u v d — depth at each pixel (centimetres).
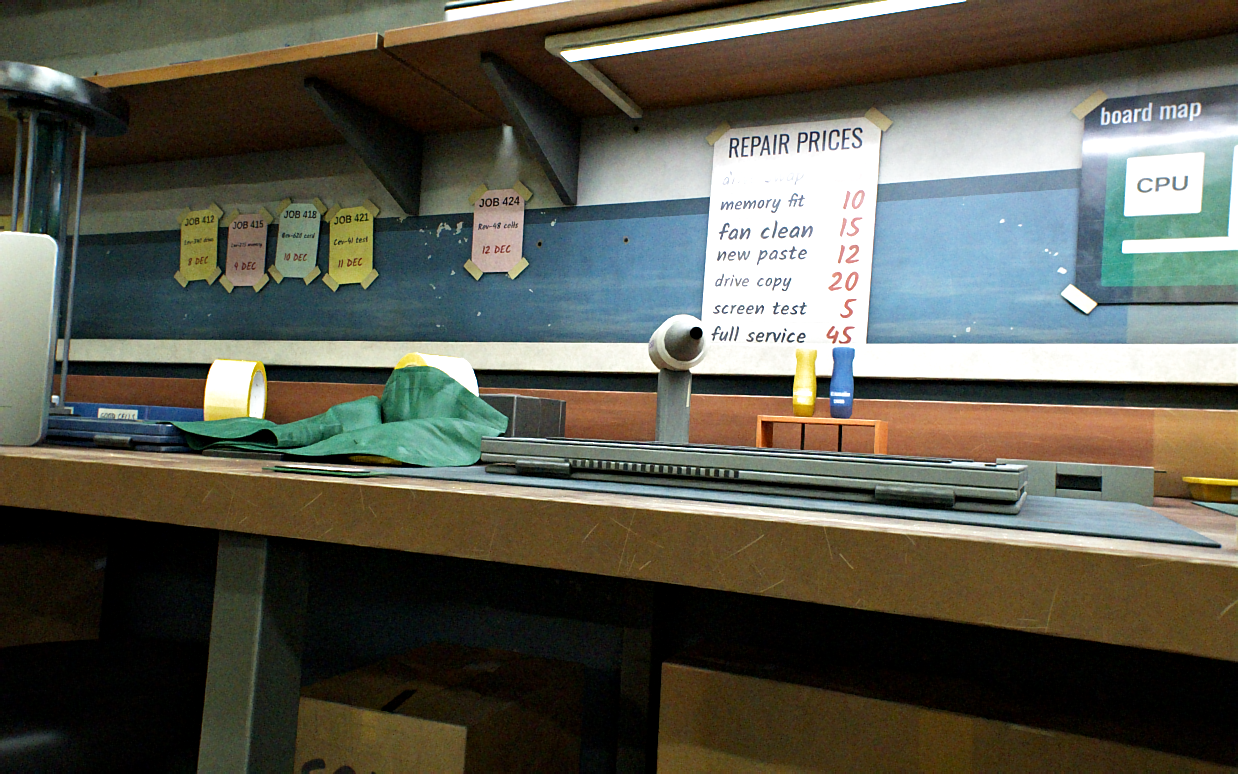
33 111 114.4
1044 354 96.4
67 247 168.7
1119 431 93.0
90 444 74.5
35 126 120.4
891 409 102.5
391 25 140.3
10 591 123.4
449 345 128.9
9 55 178.3
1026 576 34.2
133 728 81.1
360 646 134.6
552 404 108.0
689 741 91.2
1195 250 93.2
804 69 104.6
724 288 114.1
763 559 38.5
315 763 90.9
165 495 53.9
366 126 124.4
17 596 124.3
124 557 156.9
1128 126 96.5
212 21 156.8
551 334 124.7
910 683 90.2
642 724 108.4
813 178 110.2
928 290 104.0
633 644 109.6
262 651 54.5
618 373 118.6
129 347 156.5
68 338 117.1
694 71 106.6
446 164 134.2
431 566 130.4
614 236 121.6
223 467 55.2
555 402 108.6
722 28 90.7
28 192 114.2
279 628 55.6
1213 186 93.0
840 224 108.4
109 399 157.7
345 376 139.6
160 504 54.0
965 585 35.1
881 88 107.9
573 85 112.8
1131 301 95.2
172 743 84.6
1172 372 91.5
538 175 127.4
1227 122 93.0
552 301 125.0
